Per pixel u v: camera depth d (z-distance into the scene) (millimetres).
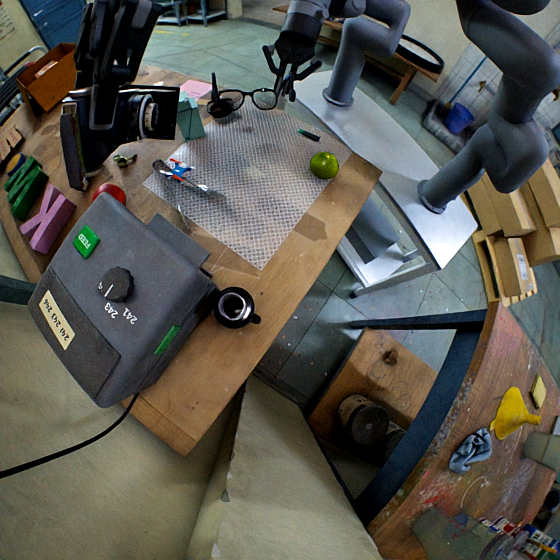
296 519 213
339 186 418
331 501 297
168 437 302
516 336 322
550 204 760
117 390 183
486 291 1282
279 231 388
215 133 428
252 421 490
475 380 297
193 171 404
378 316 1188
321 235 393
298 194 407
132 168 399
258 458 338
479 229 1403
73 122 101
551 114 745
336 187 417
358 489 539
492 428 274
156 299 199
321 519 232
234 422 470
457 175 425
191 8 1730
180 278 205
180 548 137
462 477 252
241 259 373
